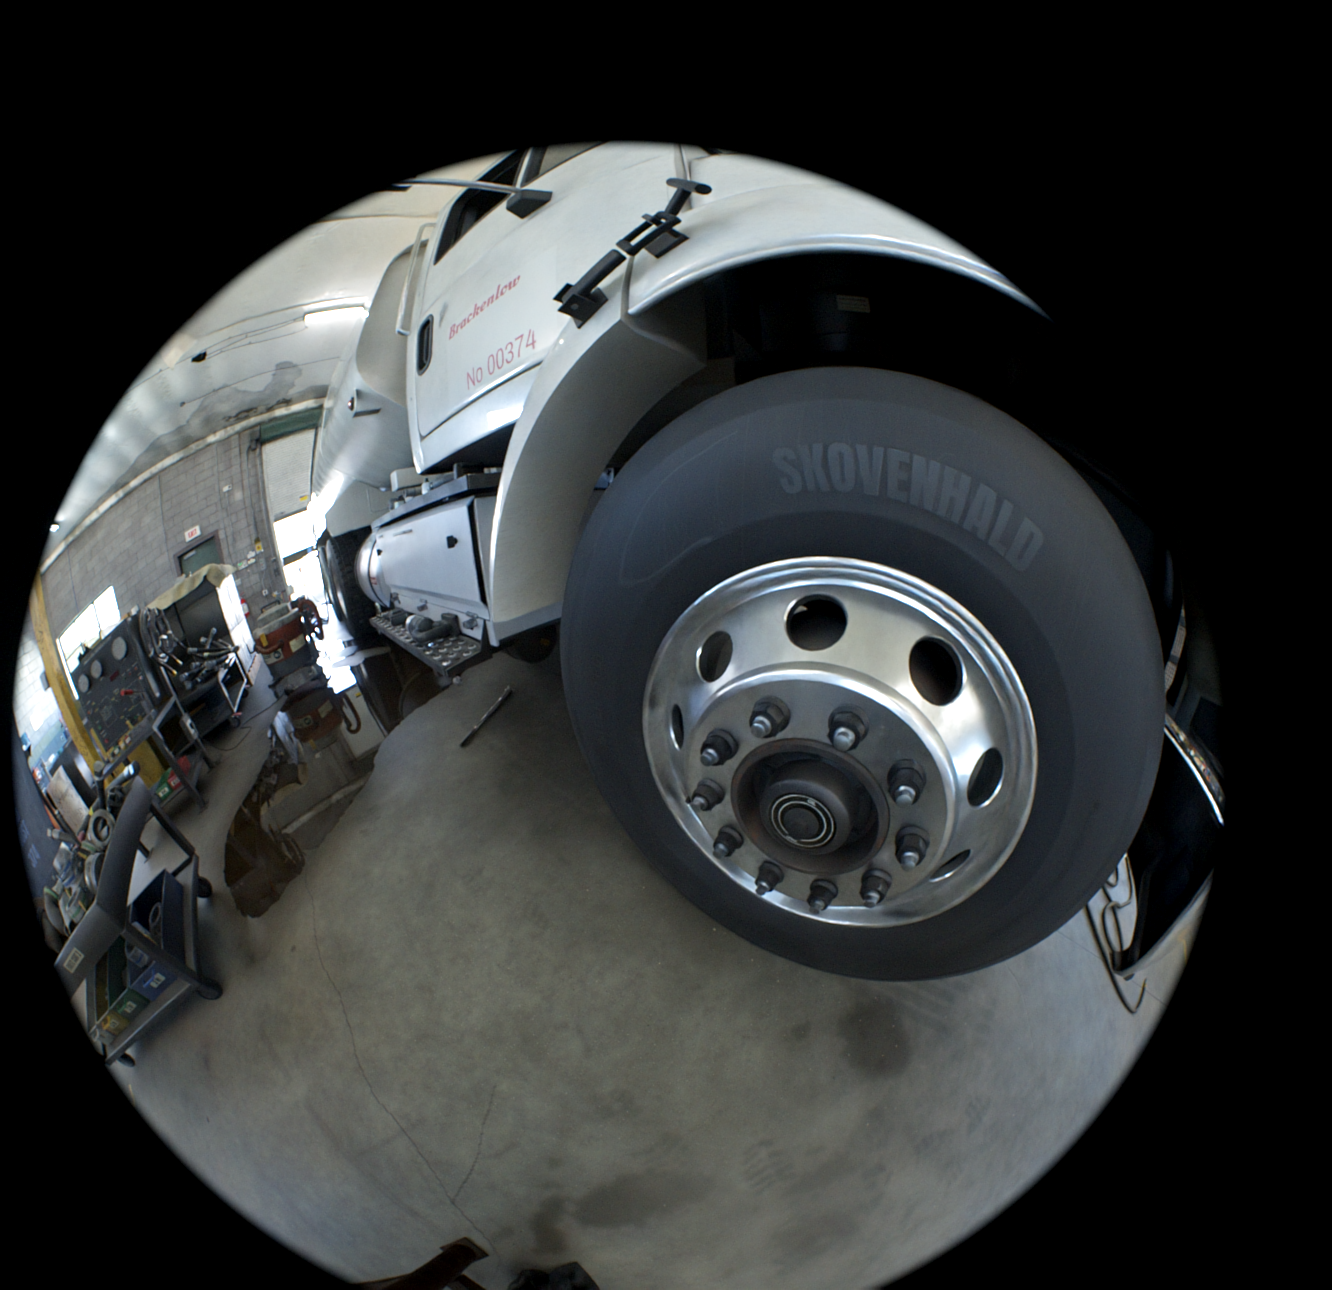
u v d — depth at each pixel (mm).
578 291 152
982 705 228
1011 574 139
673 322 218
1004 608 161
